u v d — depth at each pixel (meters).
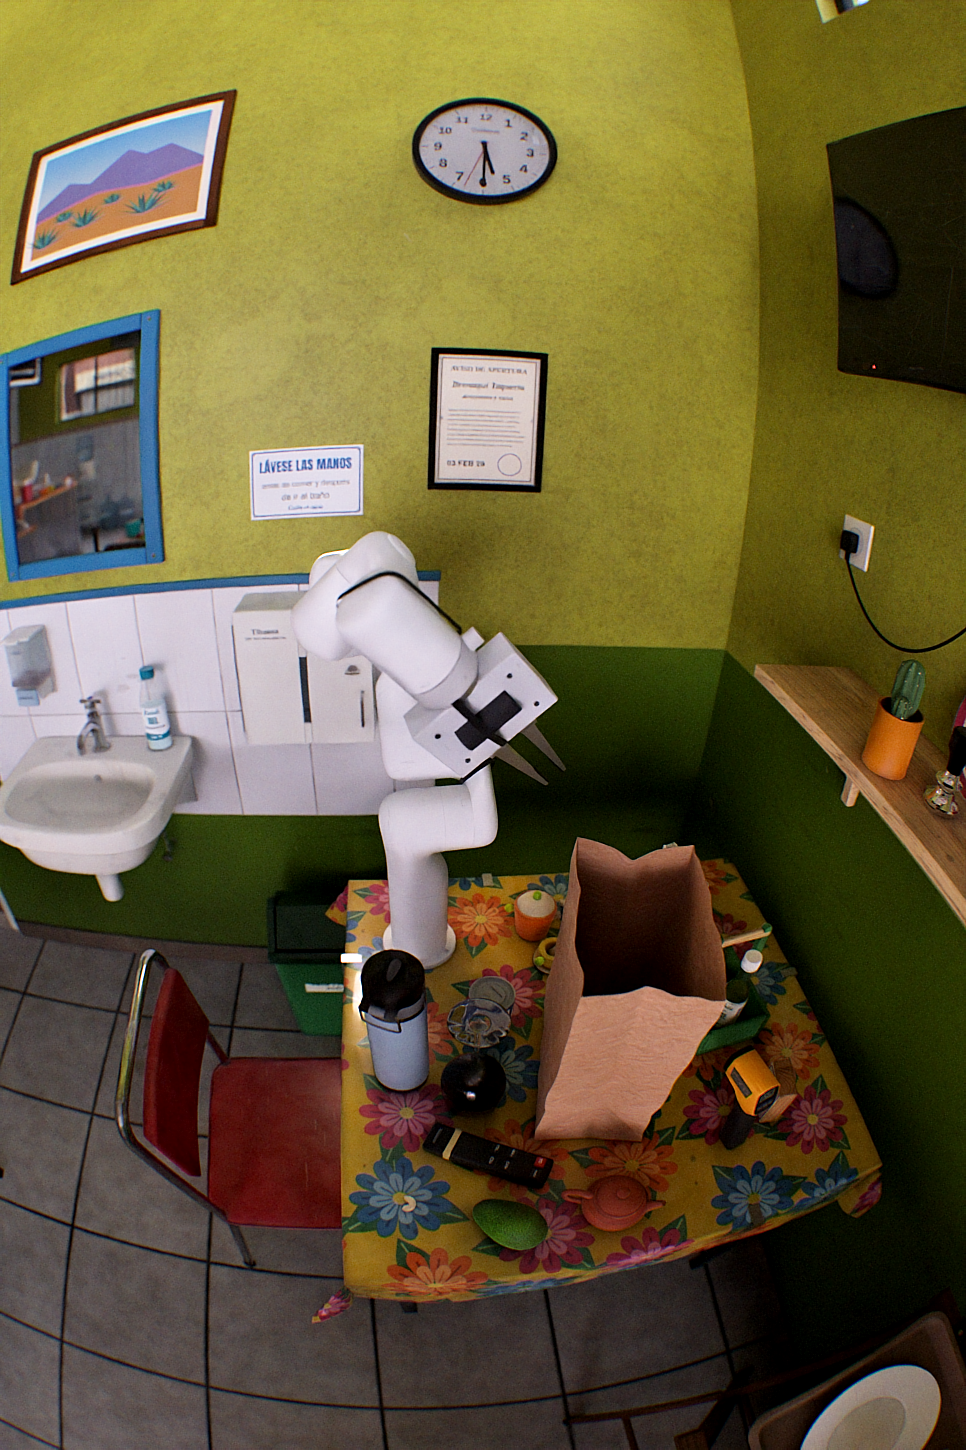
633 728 1.610
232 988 1.797
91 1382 0.499
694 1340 0.796
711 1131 0.738
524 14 0.668
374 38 0.696
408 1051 0.754
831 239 0.772
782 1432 0.220
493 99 0.801
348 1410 0.643
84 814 1.393
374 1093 0.814
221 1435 0.488
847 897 0.995
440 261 1.044
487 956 1.069
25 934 1.799
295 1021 1.718
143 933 1.819
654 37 0.695
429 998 0.983
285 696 1.334
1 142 0.610
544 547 1.370
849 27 0.326
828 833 1.077
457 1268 0.563
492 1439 0.585
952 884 0.515
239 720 1.488
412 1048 0.754
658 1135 0.744
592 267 1.067
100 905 1.752
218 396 1.134
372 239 1.004
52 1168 1.069
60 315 0.958
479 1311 0.941
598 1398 0.681
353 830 1.678
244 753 1.532
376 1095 0.811
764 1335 0.755
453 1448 0.558
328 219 0.967
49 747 1.396
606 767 1.658
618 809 1.728
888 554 0.869
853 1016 0.914
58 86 0.562
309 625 0.621
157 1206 1.079
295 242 0.985
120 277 0.948
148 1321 0.750
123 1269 0.869
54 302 0.937
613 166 0.932
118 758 1.378
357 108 0.817
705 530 1.376
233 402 1.146
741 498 1.342
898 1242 0.556
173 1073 0.810
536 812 1.704
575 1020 0.595
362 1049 0.883
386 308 1.087
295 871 1.730
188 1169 0.710
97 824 1.375
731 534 1.384
